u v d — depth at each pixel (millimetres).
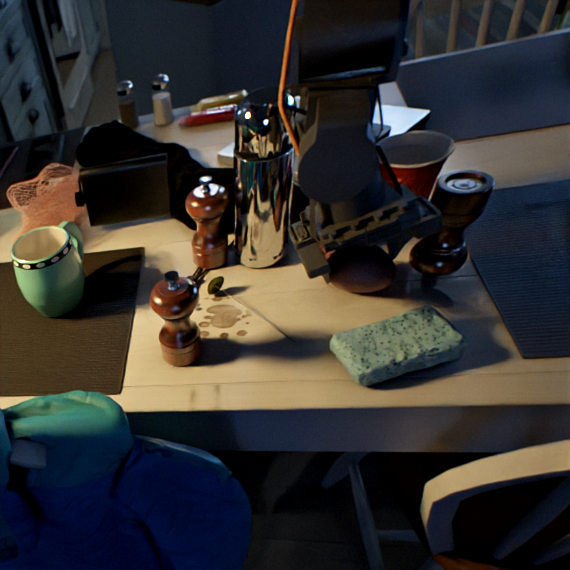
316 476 1253
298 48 416
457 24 994
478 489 460
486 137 724
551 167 651
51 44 2334
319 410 525
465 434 514
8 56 2036
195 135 958
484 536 674
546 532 658
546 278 544
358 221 478
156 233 792
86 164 971
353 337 536
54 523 558
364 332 535
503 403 473
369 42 391
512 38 990
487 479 444
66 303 695
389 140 604
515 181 653
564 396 462
